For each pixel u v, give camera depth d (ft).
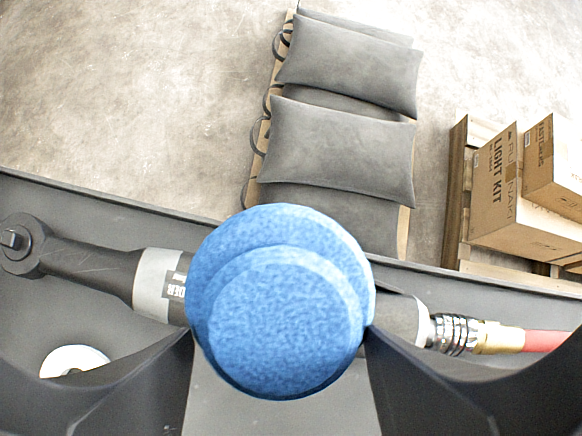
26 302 0.750
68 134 4.197
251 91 4.601
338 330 0.376
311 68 4.032
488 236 3.666
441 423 0.252
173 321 0.700
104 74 4.439
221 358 0.375
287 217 0.463
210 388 0.763
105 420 0.224
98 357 0.708
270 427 0.756
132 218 0.830
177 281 0.682
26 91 4.260
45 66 4.375
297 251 0.383
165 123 4.374
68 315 0.759
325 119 3.782
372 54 4.035
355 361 0.813
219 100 4.523
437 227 4.466
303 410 0.773
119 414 0.247
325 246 0.461
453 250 4.118
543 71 5.410
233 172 4.328
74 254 0.697
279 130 3.793
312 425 0.767
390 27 5.132
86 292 0.777
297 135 3.721
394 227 4.060
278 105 3.891
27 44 4.426
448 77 5.043
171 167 4.256
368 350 0.465
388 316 0.718
